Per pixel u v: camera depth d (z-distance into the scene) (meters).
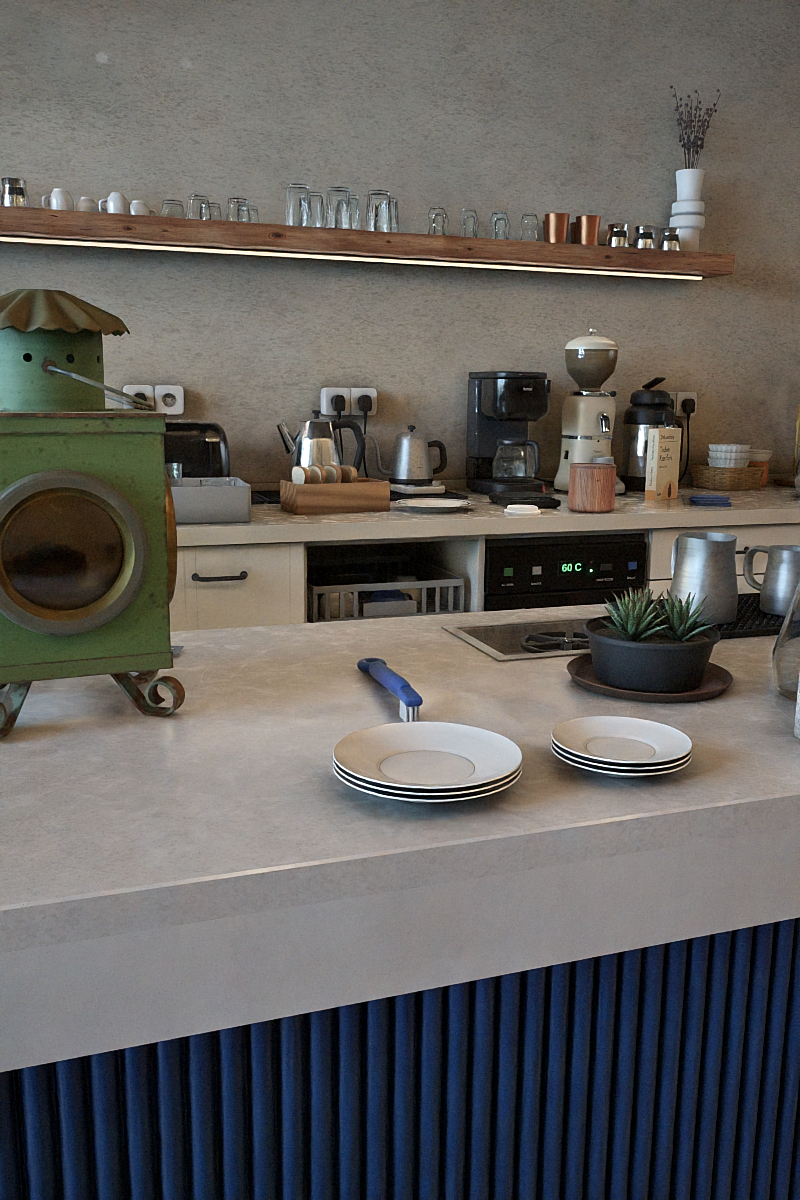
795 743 0.933
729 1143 0.923
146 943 0.659
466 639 1.295
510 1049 0.821
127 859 0.688
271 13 2.832
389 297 3.092
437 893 0.725
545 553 2.632
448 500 2.765
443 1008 0.805
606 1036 0.852
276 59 2.859
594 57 3.167
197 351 2.934
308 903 0.692
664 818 0.779
